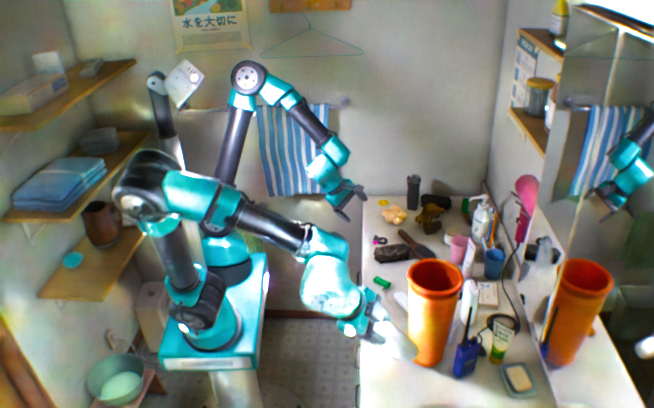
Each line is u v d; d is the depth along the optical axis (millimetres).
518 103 1554
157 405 2146
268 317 2609
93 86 1563
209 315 1206
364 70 1838
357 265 2366
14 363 1578
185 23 1787
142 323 2282
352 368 2289
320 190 2056
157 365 2353
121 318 2306
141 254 2455
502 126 1766
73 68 1826
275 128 1906
